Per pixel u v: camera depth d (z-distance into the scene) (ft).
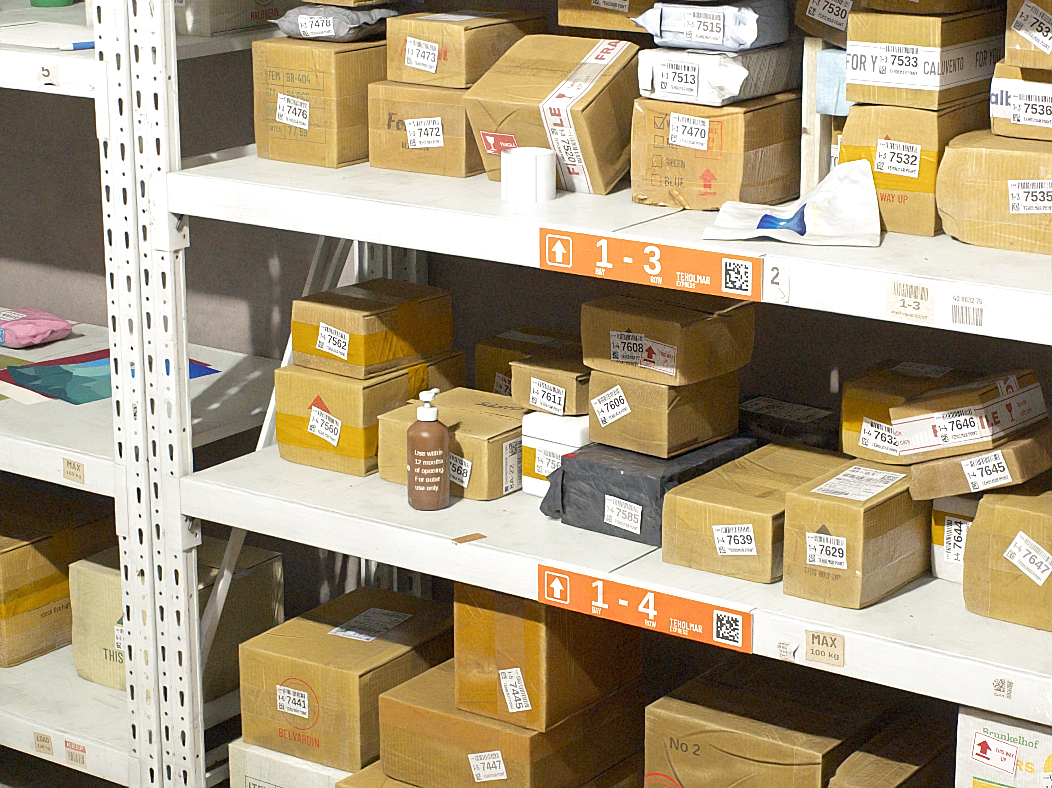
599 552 10.803
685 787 10.914
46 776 13.858
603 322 11.064
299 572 14.386
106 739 12.713
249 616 13.358
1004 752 9.627
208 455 14.611
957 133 10.069
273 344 14.110
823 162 10.675
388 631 12.371
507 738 11.155
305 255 13.819
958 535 10.340
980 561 9.967
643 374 10.971
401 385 11.994
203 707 13.117
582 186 10.954
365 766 11.976
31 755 14.138
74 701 13.202
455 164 11.330
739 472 10.892
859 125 10.110
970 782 9.754
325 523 11.377
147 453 12.010
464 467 11.492
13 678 13.519
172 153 11.502
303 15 11.660
